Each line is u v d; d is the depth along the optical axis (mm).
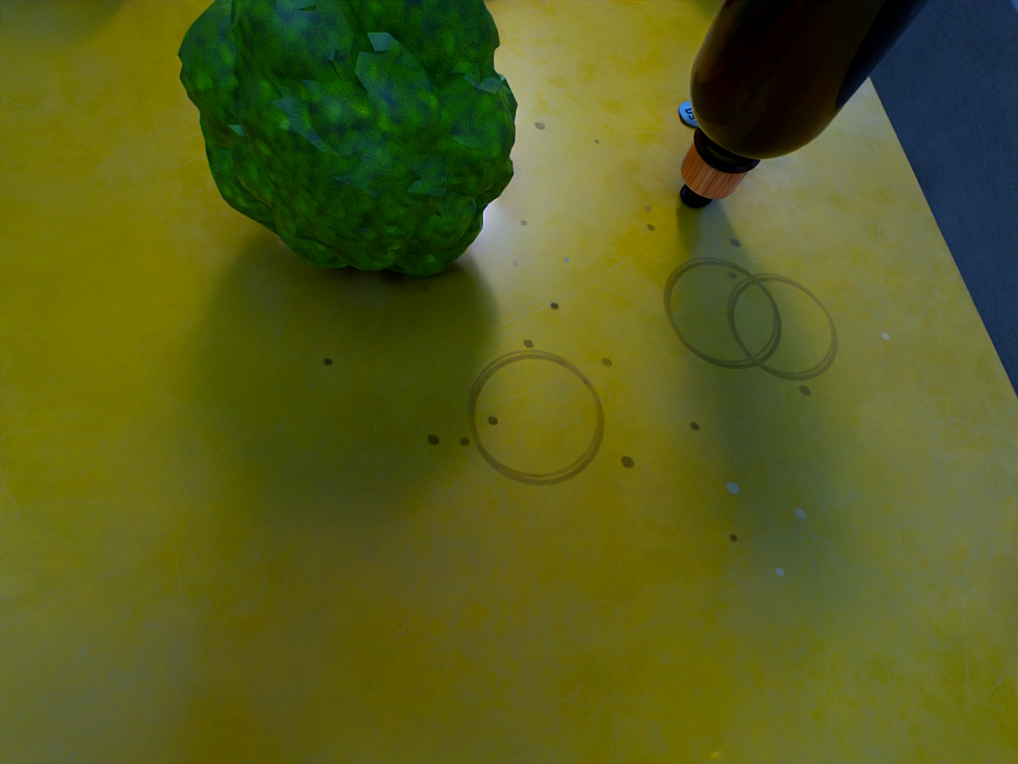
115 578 219
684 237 333
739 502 274
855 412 305
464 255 303
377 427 259
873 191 375
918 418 310
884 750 240
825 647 253
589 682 232
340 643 223
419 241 235
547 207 325
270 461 246
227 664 214
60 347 250
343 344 272
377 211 208
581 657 235
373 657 223
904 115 1217
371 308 282
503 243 310
